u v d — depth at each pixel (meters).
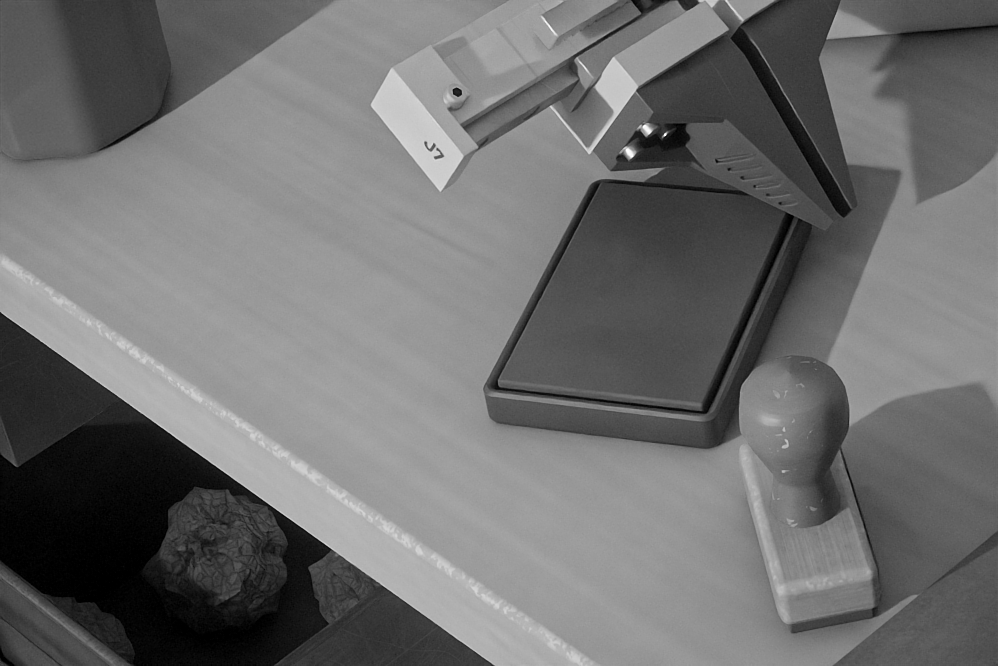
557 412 0.793
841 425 0.709
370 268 0.871
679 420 0.779
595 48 0.818
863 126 0.887
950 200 0.852
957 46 0.912
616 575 0.752
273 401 0.830
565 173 0.893
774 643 0.725
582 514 0.772
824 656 0.719
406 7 0.981
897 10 0.914
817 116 0.831
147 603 1.788
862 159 0.874
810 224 0.846
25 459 1.125
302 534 1.814
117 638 1.695
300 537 1.812
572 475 0.785
